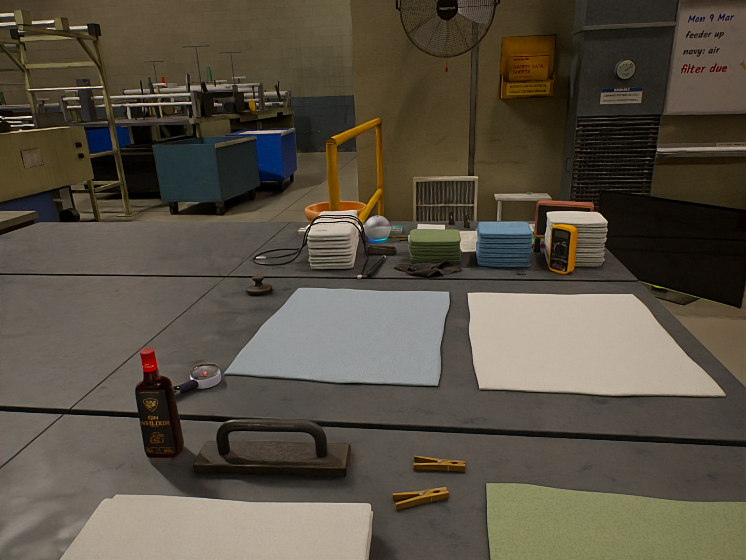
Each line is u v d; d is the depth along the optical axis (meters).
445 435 0.872
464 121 4.099
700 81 3.797
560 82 3.925
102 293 1.569
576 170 3.832
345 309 1.383
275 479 0.785
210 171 5.947
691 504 0.705
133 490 0.773
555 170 4.135
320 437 0.790
